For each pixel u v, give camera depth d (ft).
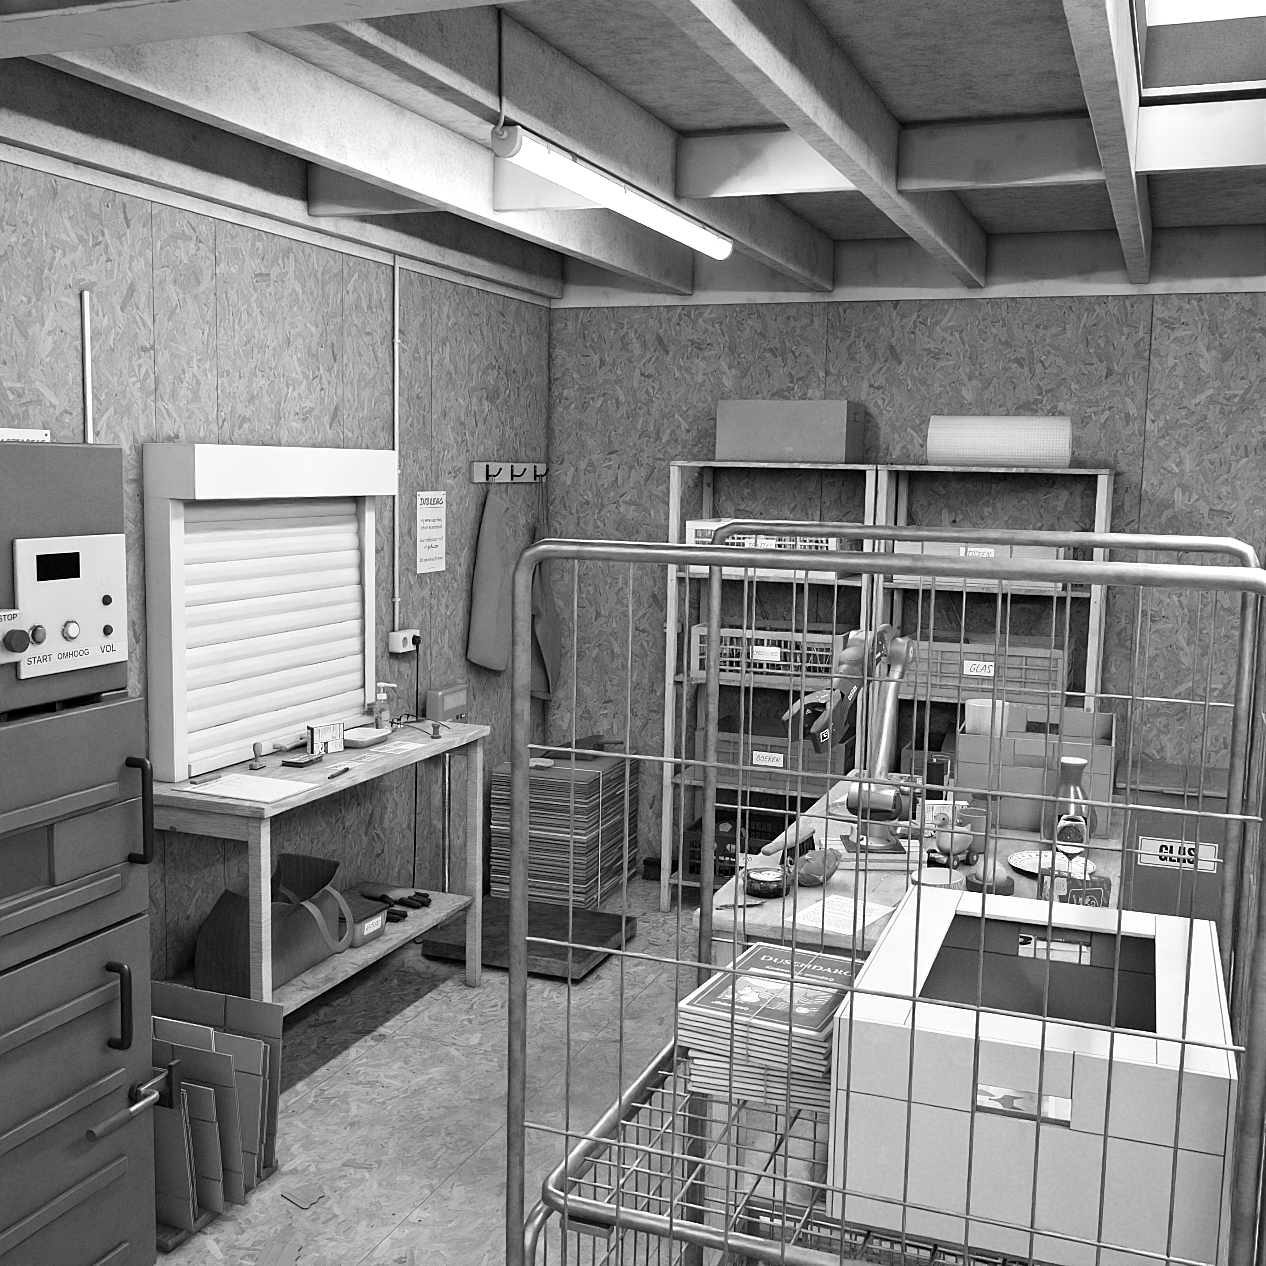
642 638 19.588
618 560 4.755
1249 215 15.703
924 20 9.151
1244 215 15.709
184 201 12.335
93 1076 9.116
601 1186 5.328
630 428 19.328
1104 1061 4.615
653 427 19.204
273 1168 11.388
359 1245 10.373
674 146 12.285
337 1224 10.652
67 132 10.772
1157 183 14.091
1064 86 10.639
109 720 9.050
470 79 8.794
